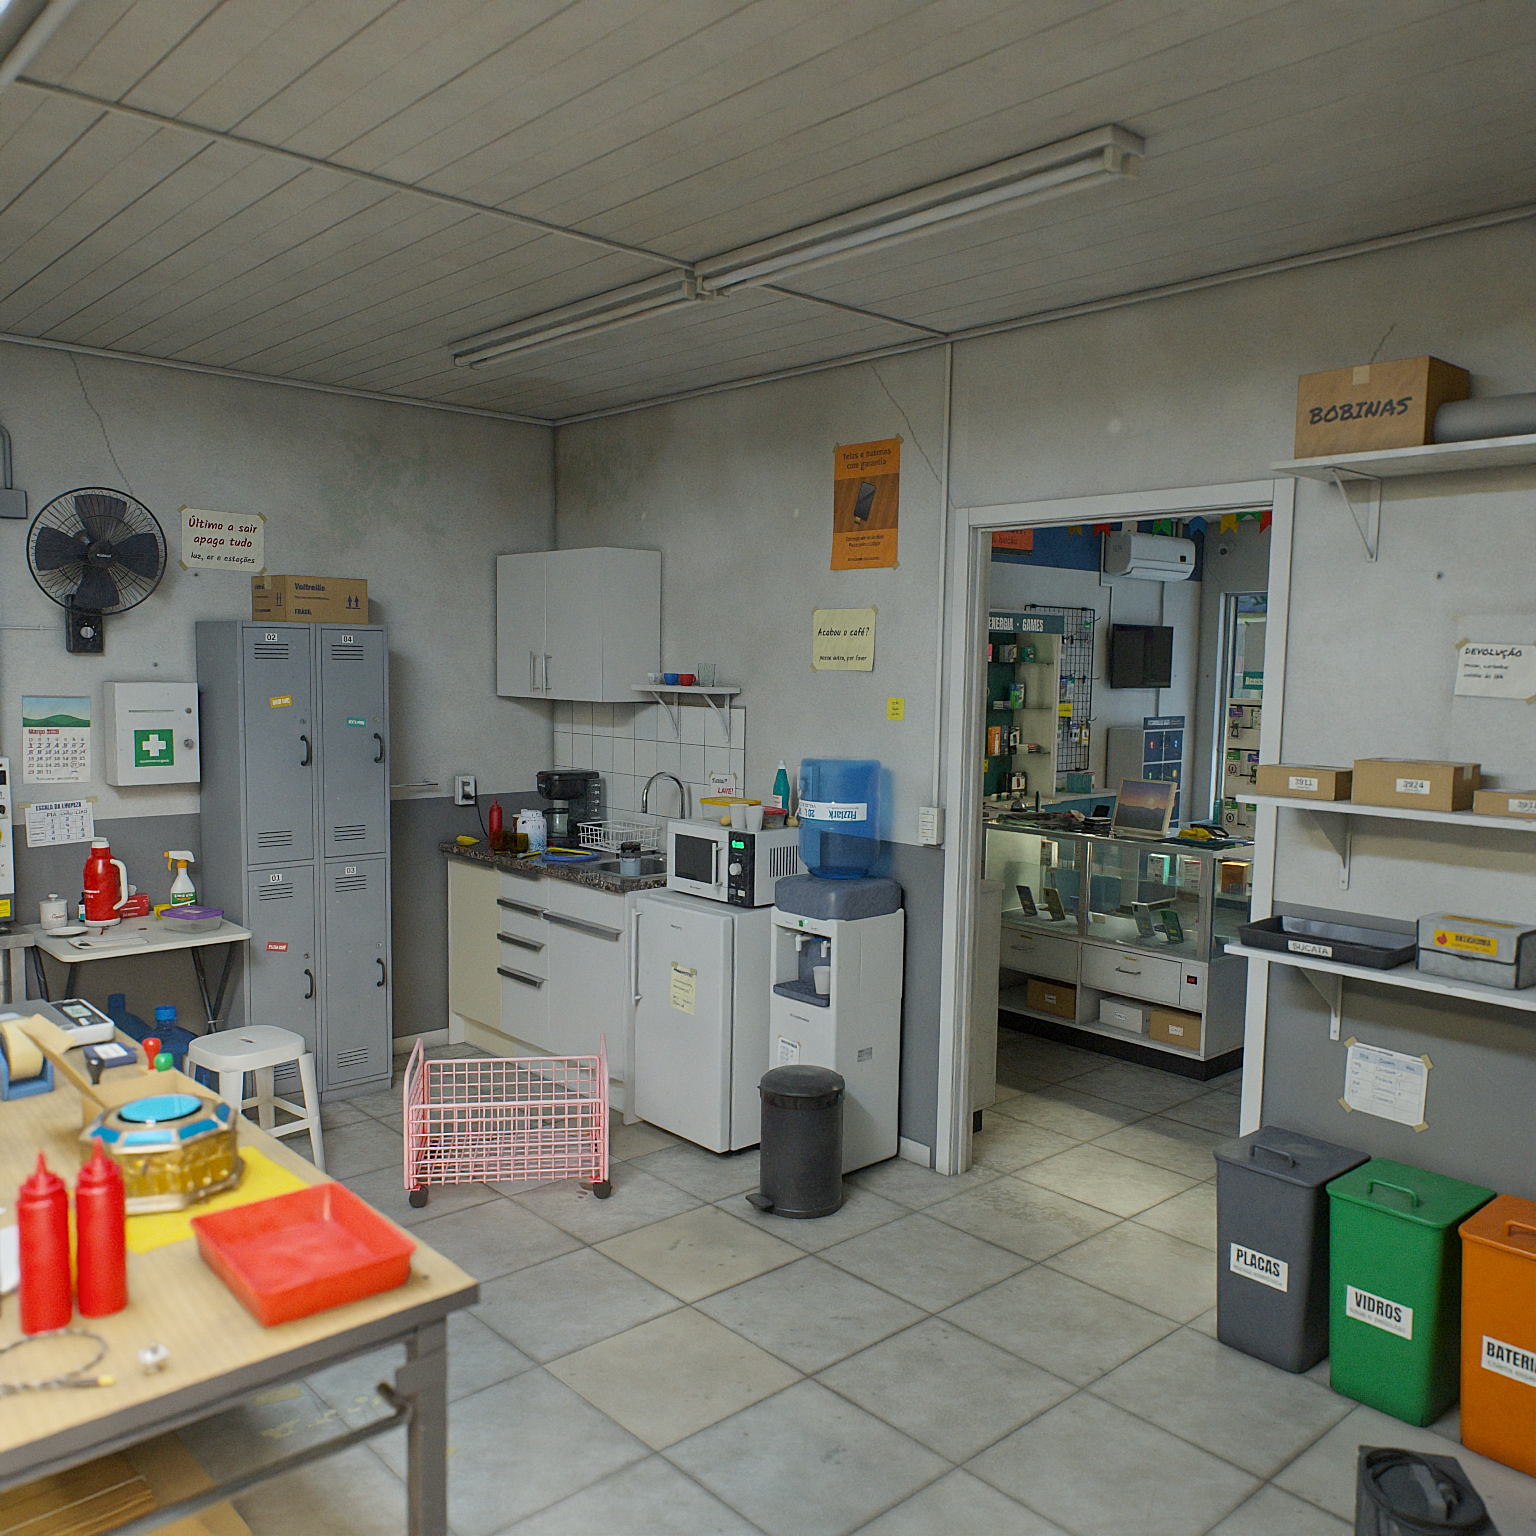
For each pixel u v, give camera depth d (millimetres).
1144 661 8964
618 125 2542
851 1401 2997
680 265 3403
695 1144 4551
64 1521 2135
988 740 7835
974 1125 4702
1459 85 2319
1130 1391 3059
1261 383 3397
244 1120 2197
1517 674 2986
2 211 3131
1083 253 3289
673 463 5191
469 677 5604
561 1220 3925
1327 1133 3371
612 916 4725
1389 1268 2951
